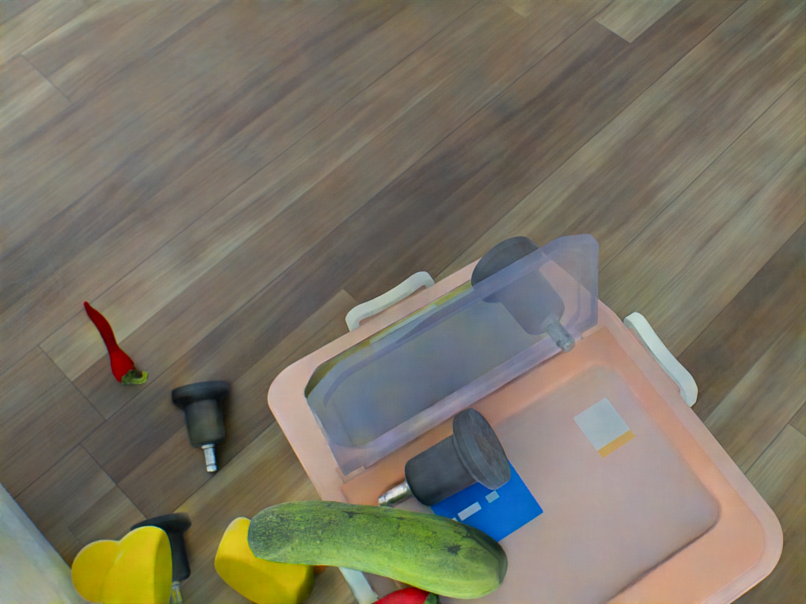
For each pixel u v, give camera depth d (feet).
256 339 3.694
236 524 3.083
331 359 2.780
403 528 2.188
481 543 2.174
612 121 4.218
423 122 4.215
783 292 3.799
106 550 2.975
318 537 2.202
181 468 3.437
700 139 4.170
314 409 2.910
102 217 3.970
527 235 3.928
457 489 2.303
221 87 4.315
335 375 2.874
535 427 2.483
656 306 3.768
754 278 3.830
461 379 3.241
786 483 3.416
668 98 4.282
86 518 3.341
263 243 3.908
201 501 3.377
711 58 4.399
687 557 2.303
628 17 4.524
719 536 2.328
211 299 3.780
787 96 4.290
